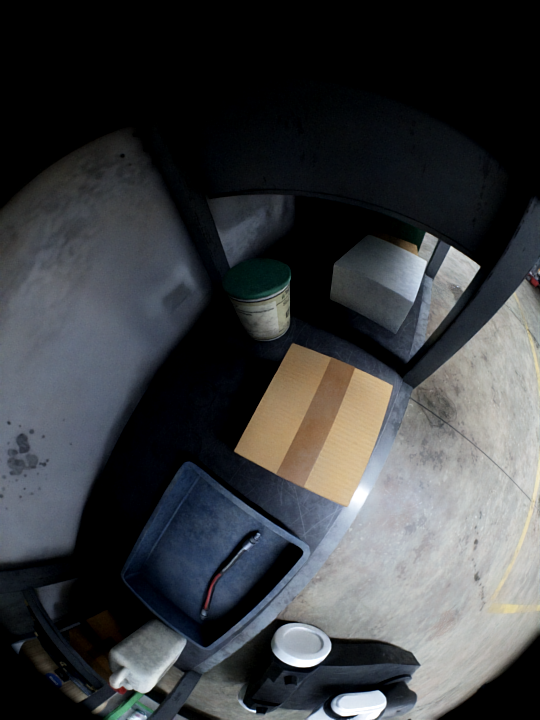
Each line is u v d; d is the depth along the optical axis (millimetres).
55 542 322
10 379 151
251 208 438
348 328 485
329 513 373
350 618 441
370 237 433
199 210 269
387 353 452
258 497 400
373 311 453
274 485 404
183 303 507
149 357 507
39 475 268
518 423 504
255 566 356
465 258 876
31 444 236
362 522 552
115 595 343
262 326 436
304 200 522
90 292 251
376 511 555
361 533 542
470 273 811
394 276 369
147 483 437
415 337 468
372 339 468
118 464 462
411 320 472
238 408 459
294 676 234
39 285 134
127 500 430
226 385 480
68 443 351
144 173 136
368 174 112
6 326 103
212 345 520
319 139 79
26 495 223
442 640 264
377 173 104
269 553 362
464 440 559
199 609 328
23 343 157
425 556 469
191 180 191
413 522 520
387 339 463
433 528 496
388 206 149
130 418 495
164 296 435
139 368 493
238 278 360
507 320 661
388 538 521
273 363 480
